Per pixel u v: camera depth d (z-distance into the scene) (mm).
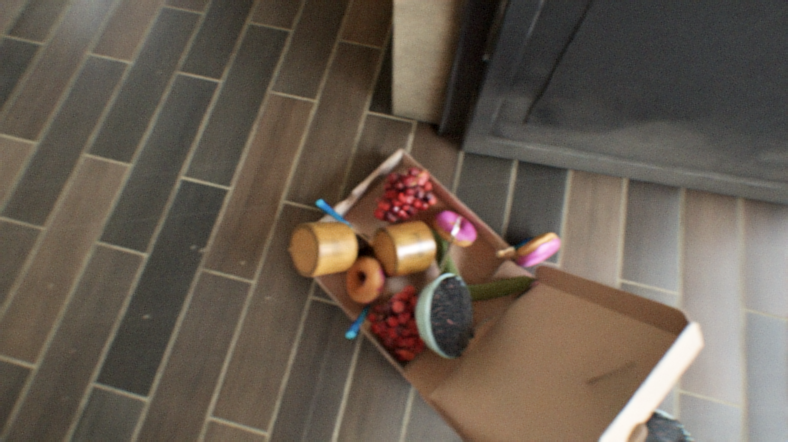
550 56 759
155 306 995
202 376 944
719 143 888
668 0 612
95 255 1037
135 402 930
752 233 1027
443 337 814
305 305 990
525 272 985
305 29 1244
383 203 973
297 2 1277
